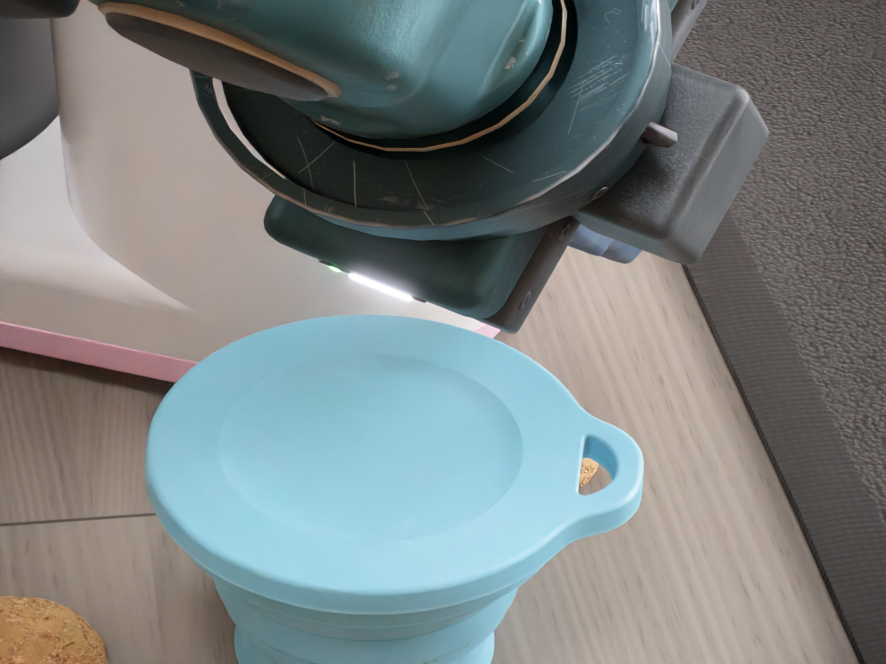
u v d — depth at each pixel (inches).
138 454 22.06
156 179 20.30
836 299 23.91
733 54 27.34
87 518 21.38
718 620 20.68
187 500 17.53
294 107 12.70
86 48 19.73
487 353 18.94
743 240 24.59
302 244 14.68
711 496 21.89
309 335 19.04
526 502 17.64
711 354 23.46
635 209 14.31
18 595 20.60
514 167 13.22
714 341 23.61
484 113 12.72
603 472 22.10
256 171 13.37
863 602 20.63
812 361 23.15
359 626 17.44
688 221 14.53
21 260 21.71
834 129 26.20
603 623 20.61
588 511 17.59
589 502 17.67
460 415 18.41
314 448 18.06
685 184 14.27
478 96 12.38
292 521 17.43
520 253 14.65
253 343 18.94
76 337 22.22
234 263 20.78
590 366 23.25
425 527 17.44
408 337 19.06
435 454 18.06
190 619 20.47
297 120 13.57
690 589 20.96
